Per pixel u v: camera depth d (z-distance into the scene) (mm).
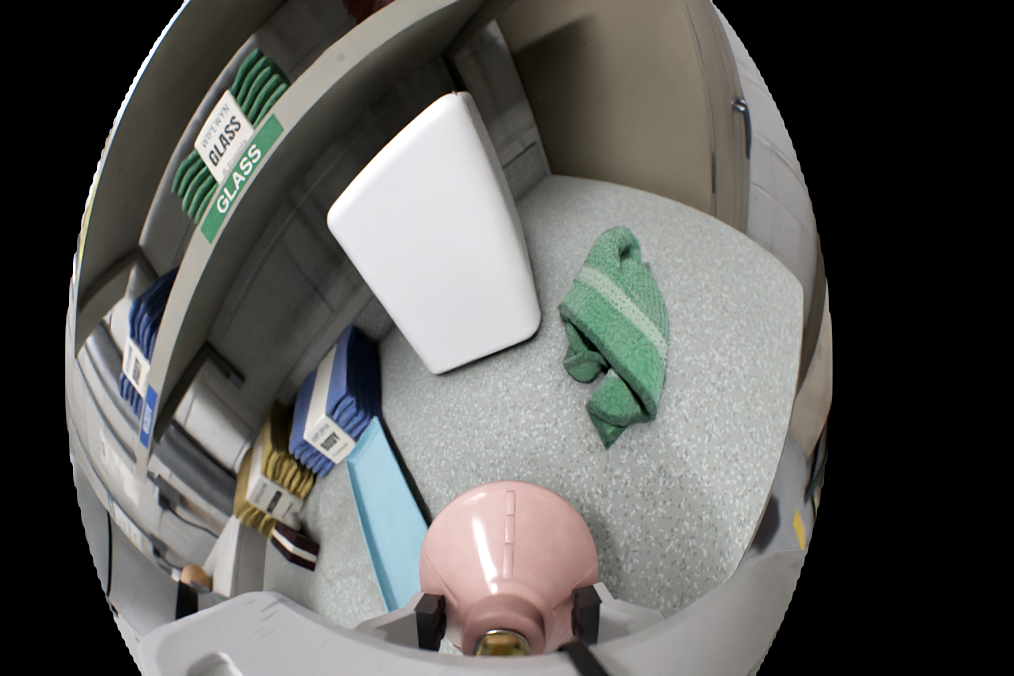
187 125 204
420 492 306
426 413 375
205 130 137
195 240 160
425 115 170
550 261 384
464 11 217
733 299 157
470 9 219
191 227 315
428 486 304
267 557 437
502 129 501
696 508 124
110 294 154
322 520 389
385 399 459
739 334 141
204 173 162
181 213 286
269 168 213
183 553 605
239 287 425
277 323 500
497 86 447
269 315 484
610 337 194
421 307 300
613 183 417
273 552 432
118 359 240
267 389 550
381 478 351
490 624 76
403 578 247
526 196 562
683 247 232
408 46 237
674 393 179
